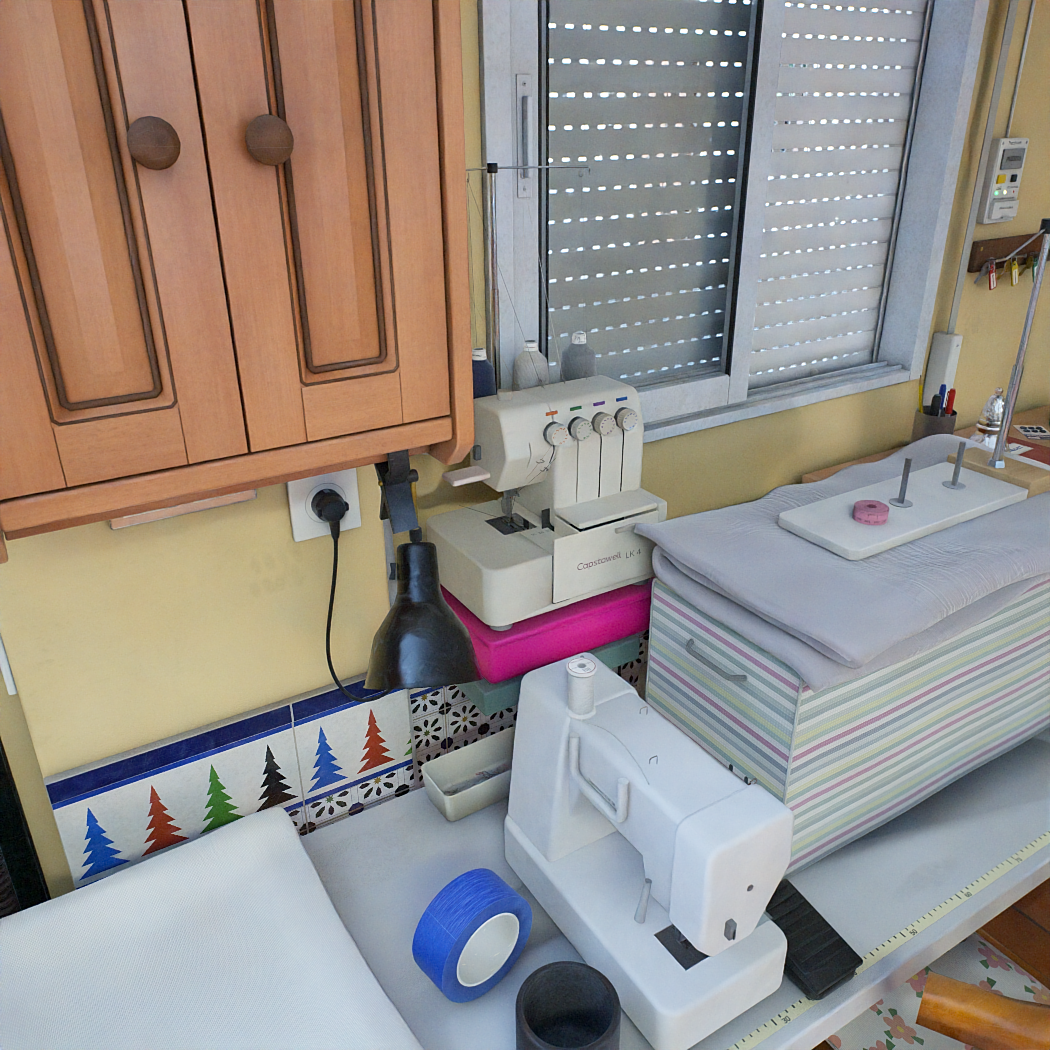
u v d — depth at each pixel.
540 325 1.306
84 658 0.983
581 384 1.160
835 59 1.531
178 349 0.708
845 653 0.868
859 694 0.992
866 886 1.047
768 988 0.895
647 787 0.825
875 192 1.699
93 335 0.674
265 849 0.995
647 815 0.828
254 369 0.745
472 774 1.221
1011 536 1.055
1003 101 1.671
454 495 1.334
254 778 1.144
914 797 1.157
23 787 1.144
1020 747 1.270
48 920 0.895
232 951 0.901
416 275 0.791
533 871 1.001
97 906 0.916
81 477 0.704
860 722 1.016
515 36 1.134
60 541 0.926
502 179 1.182
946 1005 0.824
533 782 0.988
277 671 1.118
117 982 0.869
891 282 1.785
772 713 0.973
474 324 1.250
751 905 0.807
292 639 1.113
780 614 0.913
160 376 0.715
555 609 1.137
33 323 0.651
